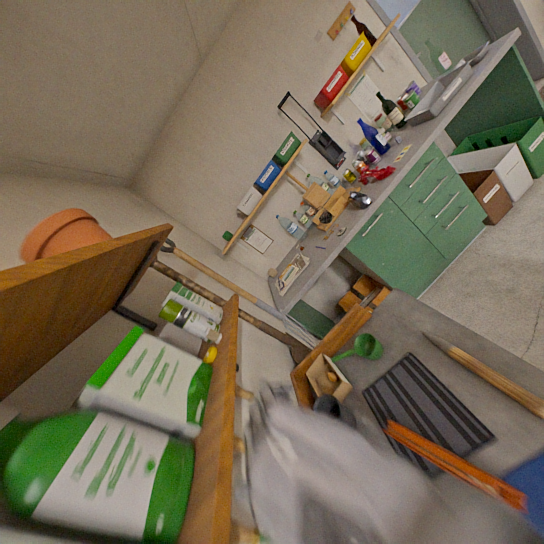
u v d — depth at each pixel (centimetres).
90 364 37.9
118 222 92.3
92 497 17.8
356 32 132.2
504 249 116.5
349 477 8.6
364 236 117.2
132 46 79.3
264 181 137.9
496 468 32.2
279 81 136.5
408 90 139.1
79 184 97.7
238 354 69.9
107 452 20.8
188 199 153.7
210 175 150.2
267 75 134.7
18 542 13.0
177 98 129.2
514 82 105.1
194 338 62.5
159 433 26.5
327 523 8.2
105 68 75.5
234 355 39.6
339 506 8.2
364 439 9.9
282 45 130.3
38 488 16.3
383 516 7.3
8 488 15.9
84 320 37.5
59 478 17.3
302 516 8.9
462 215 120.4
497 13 145.0
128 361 30.8
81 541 21.4
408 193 112.1
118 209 103.7
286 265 161.6
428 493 7.3
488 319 104.7
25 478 16.4
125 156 120.3
